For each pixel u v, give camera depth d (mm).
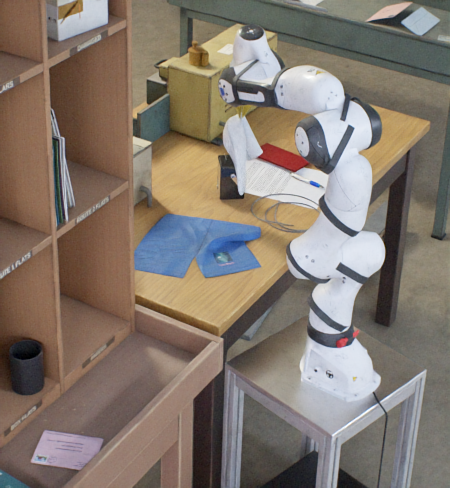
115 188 2769
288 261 2875
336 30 4819
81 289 3056
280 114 4082
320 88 2719
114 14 2614
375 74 6500
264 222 3444
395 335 4391
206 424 3213
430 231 5054
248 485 3677
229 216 3468
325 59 6660
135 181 3453
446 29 5043
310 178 3686
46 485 2540
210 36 6904
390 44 4712
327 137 2673
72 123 2824
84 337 2940
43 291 2673
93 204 2701
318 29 4864
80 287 3055
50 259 2614
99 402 2788
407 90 6327
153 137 3848
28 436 2675
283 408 2956
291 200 3561
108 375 2877
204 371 2864
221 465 3338
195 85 3791
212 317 3023
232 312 3046
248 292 3127
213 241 3281
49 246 2598
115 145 2778
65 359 2860
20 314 2753
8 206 2616
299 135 2692
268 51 3021
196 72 3774
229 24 5098
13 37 2392
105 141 2790
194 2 5144
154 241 3330
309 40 4915
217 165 3741
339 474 3362
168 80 3843
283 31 4960
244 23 5056
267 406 3004
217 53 3914
